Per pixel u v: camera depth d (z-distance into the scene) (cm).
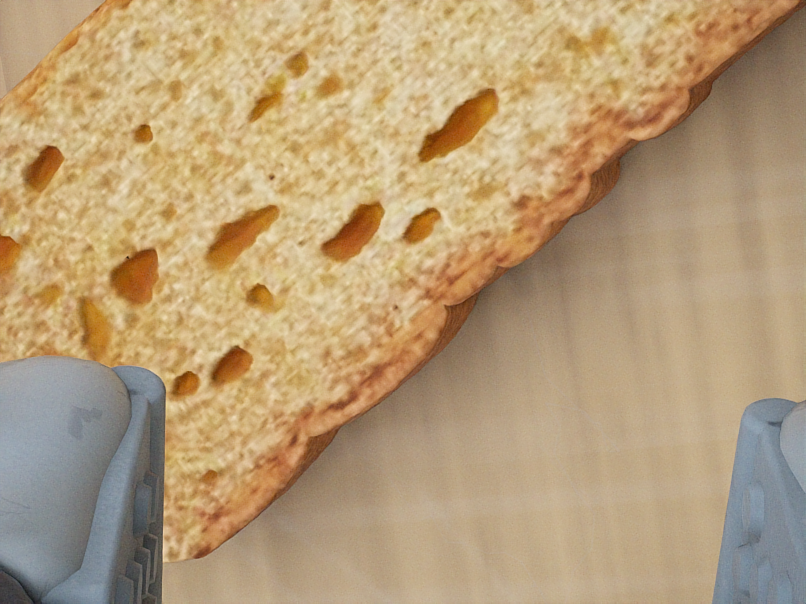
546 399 21.0
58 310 20.6
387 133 19.5
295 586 21.9
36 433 12.5
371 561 21.7
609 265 20.6
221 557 22.1
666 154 20.3
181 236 20.2
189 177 20.1
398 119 19.5
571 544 21.1
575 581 21.2
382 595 21.7
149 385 13.3
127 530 12.3
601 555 21.0
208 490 20.5
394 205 19.6
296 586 21.9
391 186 19.6
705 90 19.6
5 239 20.9
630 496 20.9
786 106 20.0
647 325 20.6
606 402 20.8
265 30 19.7
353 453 21.5
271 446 20.2
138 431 12.9
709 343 20.5
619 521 21.0
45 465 12.3
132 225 20.3
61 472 12.3
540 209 19.2
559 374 20.9
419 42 19.3
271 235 19.9
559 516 21.1
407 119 19.4
